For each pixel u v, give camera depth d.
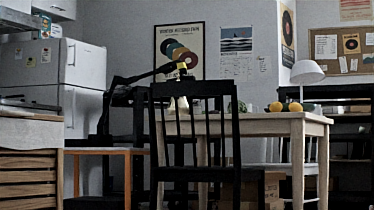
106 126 4.799
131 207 3.311
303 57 5.778
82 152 3.096
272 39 5.226
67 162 4.500
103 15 5.865
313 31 5.749
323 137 3.453
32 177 1.406
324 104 4.644
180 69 3.350
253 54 5.277
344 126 5.586
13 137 1.339
